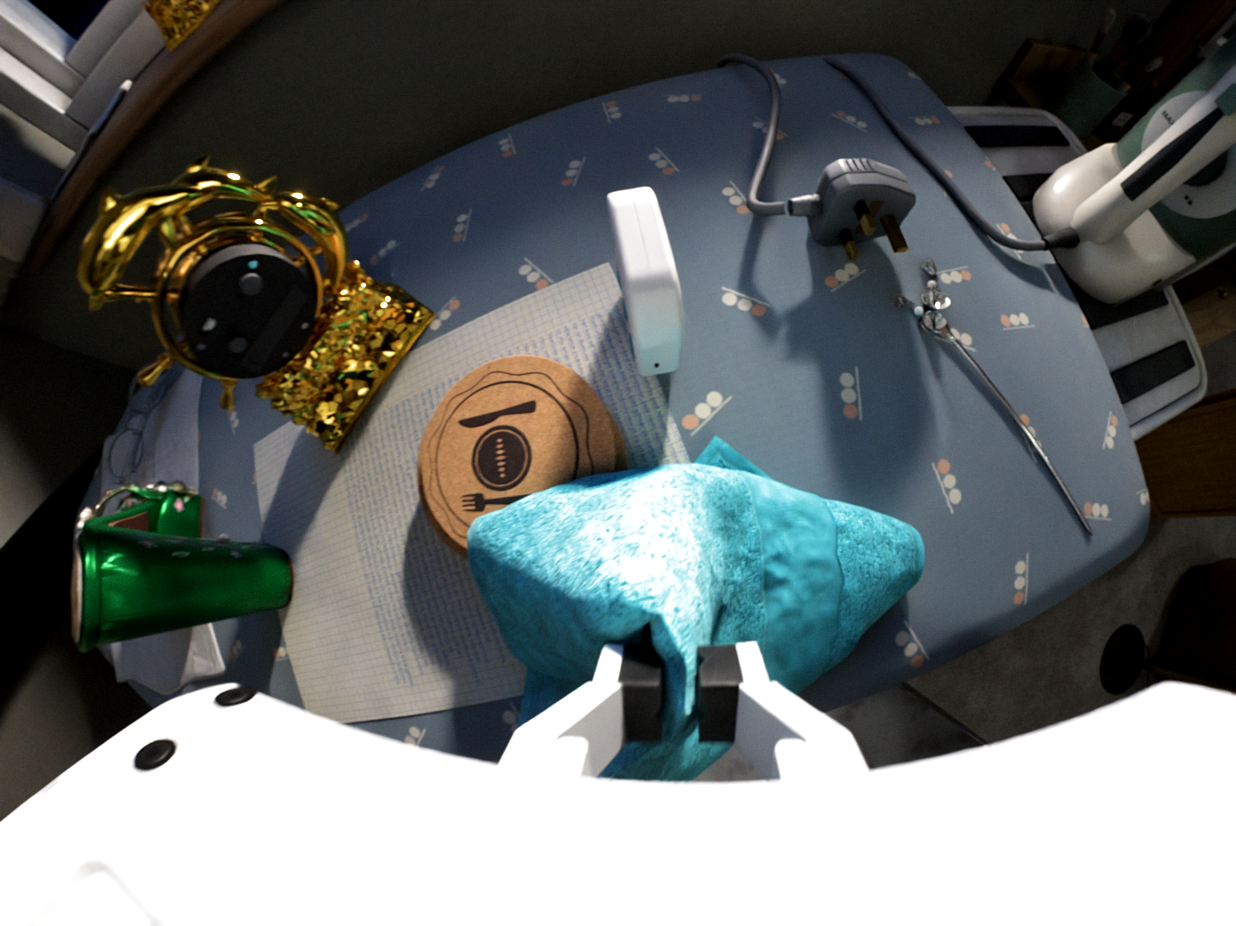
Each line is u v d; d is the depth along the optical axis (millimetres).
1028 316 172
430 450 184
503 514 154
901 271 188
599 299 208
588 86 360
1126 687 715
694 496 133
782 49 342
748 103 220
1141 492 144
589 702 69
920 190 193
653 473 138
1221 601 534
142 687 225
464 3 236
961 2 255
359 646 196
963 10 265
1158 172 93
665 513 114
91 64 153
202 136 233
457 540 175
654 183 217
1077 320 167
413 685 188
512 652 169
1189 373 157
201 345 117
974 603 156
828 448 180
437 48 269
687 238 207
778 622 149
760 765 65
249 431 236
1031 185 196
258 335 138
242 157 279
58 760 318
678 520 115
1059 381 164
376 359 208
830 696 161
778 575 151
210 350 121
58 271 232
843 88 214
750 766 250
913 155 198
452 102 332
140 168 216
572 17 277
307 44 212
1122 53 180
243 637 211
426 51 268
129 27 146
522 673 182
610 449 171
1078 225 157
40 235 175
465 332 217
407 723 186
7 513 214
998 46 305
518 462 176
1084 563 147
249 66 202
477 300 220
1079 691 771
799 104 215
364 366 204
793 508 156
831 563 149
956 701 856
